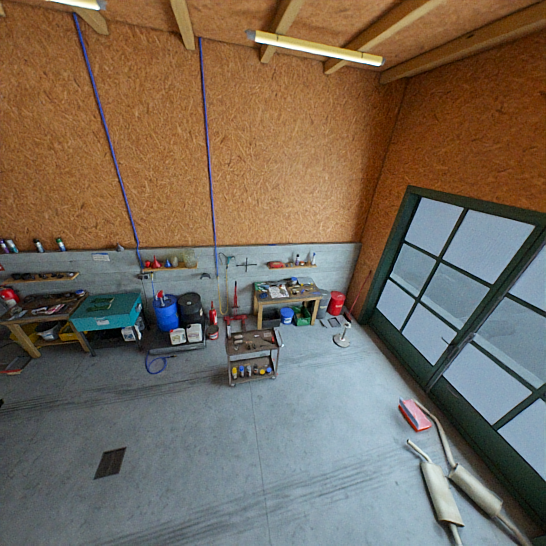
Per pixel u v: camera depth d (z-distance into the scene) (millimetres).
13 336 3330
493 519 2189
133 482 2241
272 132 3061
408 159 3185
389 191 3577
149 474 2303
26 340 3204
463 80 2425
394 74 2769
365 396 3221
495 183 2193
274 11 1862
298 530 2035
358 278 4539
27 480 2200
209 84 2642
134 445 2512
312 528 2052
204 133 2885
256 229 3767
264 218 3697
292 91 2869
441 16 1756
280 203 3625
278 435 2702
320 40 2278
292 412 2951
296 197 3636
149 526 1994
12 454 2367
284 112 2970
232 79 2667
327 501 2219
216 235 3656
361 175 3700
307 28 2077
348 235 4286
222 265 3871
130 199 3085
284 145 3183
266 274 4197
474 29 1888
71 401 2877
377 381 3451
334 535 2024
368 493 2293
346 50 2138
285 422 2837
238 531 2005
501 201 2154
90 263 3322
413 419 2783
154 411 2842
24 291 3310
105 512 2049
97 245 3302
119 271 3493
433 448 2696
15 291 3271
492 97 2179
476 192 2360
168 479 2280
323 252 4239
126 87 2489
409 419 2934
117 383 3131
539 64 1852
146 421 2735
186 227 3471
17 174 2662
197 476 2316
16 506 2043
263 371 3268
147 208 3196
